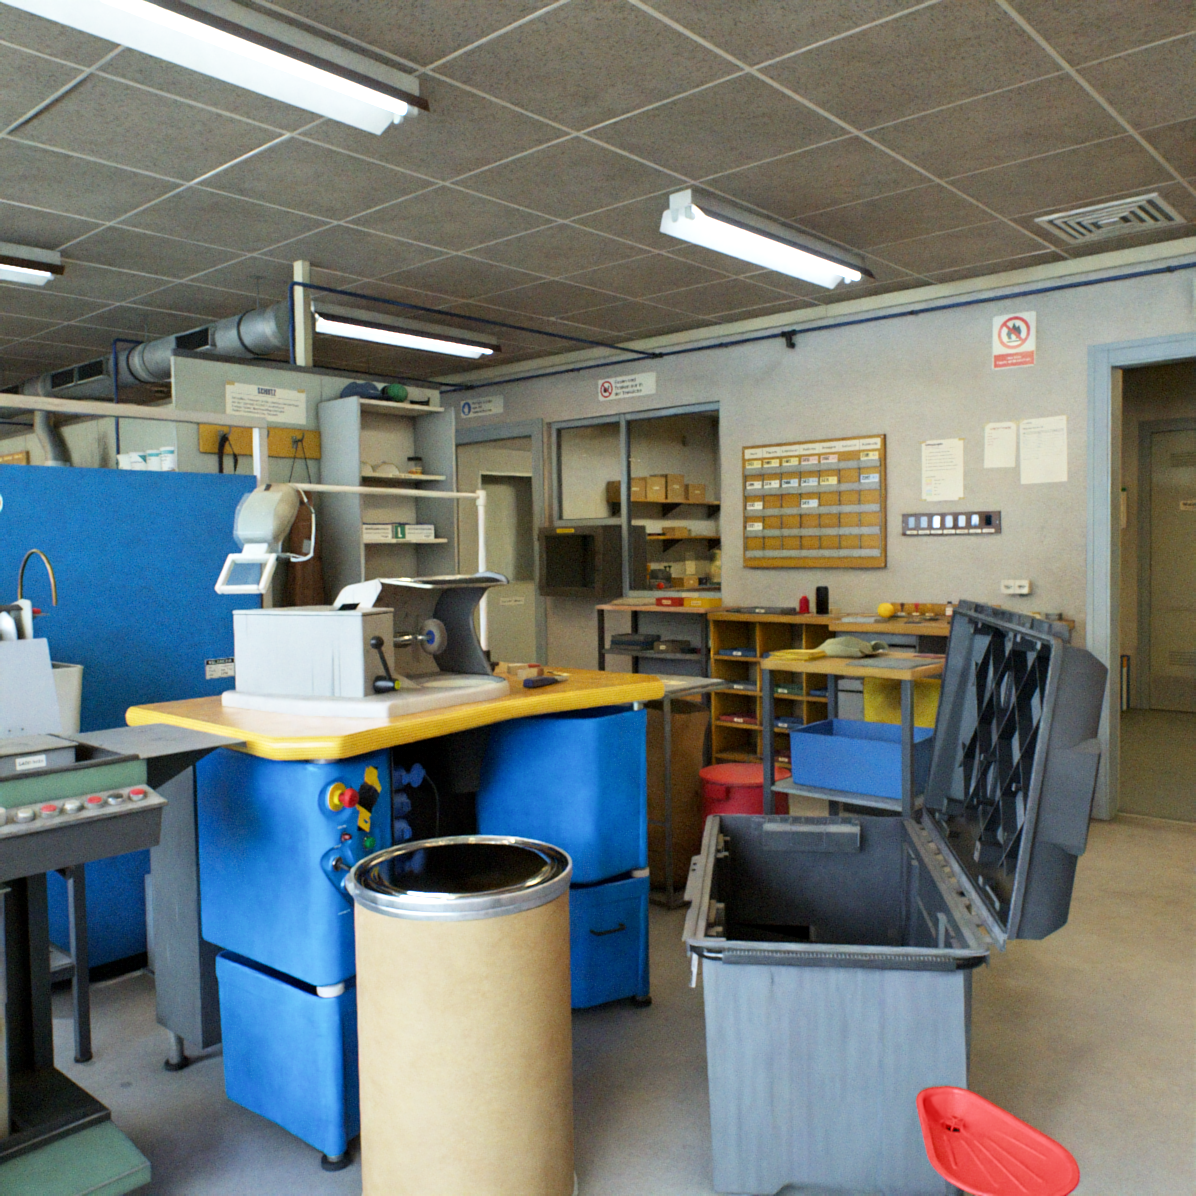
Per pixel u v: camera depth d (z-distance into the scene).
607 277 4.915
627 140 3.264
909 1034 1.960
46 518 2.971
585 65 2.753
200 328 4.918
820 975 1.995
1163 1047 2.620
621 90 2.907
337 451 4.416
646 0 2.432
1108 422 4.670
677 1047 2.662
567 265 4.695
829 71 2.812
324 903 2.128
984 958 1.931
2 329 5.819
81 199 3.723
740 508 5.992
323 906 2.127
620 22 2.531
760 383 5.867
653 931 3.468
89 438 5.930
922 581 5.291
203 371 4.110
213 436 4.127
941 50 2.702
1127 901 3.681
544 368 6.964
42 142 3.212
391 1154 1.889
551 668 3.199
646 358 6.320
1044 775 1.889
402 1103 1.870
